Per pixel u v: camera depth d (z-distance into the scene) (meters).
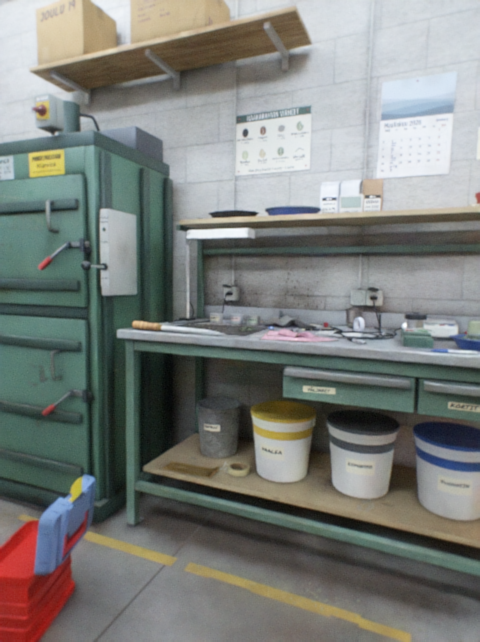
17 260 1.977
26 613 1.260
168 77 2.393
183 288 2.464
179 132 2.394
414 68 1.919
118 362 2.009
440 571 1.635
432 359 1.336
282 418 1.813
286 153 2.166
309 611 1.425
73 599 1.464
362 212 1.764
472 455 1.524
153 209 2.202
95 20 2.297
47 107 1.786
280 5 2.125
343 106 2.047
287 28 1.921
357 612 1.426
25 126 2.825
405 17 1.918
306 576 1.590
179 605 1.442
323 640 1.314
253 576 1.585
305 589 1.524
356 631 1.350
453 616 1.420
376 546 1.480
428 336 1.473
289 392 1.558
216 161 2.322
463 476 1.546
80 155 1.825
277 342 1.529
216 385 2.432
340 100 2.050
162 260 2.299
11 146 1.971
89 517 1.443
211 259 2.381
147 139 2.160
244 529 1.878
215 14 2.038
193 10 1.977
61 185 1.842
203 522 1.926
